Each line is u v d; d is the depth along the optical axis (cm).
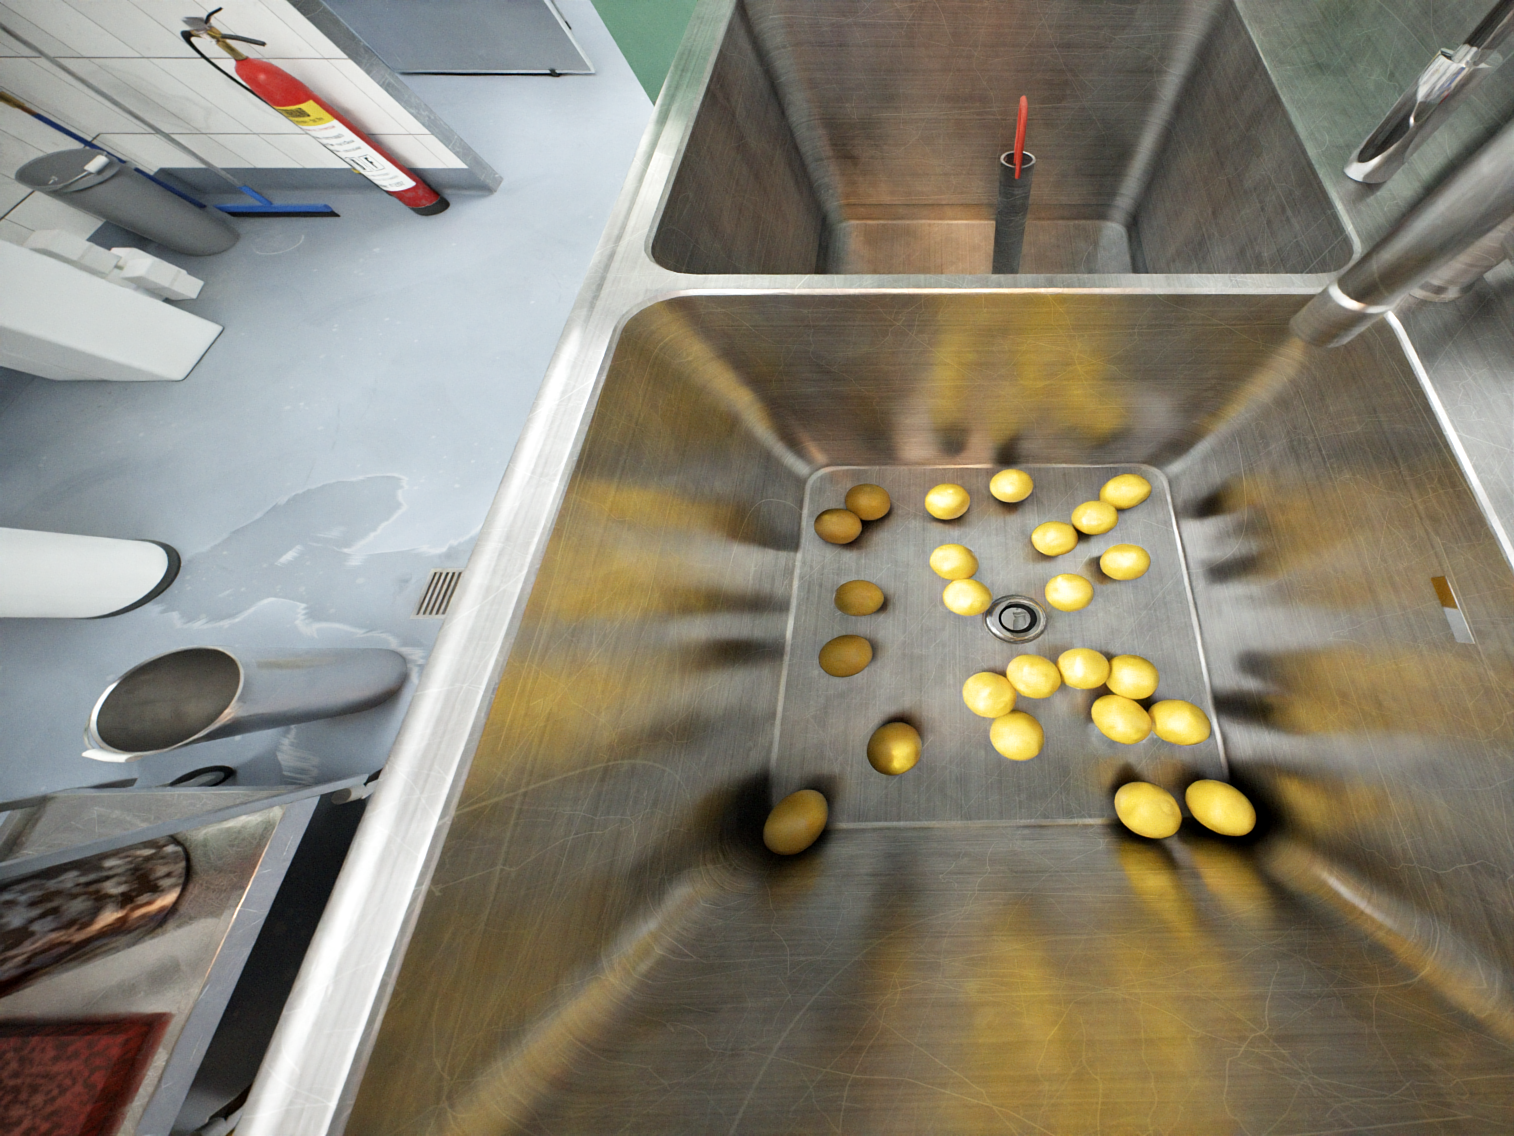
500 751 19.7
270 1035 79.9
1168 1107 18.4
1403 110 28.6
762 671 43.5
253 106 136.9
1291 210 36.1
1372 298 12.8
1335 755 32.3
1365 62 37.2
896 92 53.1
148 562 107.4
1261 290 28.8
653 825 28.7
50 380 131.9
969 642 49.2
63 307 114.5
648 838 28.2
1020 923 29.3
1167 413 44.6
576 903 23.1
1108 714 41.8
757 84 46.2
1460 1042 21.0
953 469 57.2
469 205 161.9
